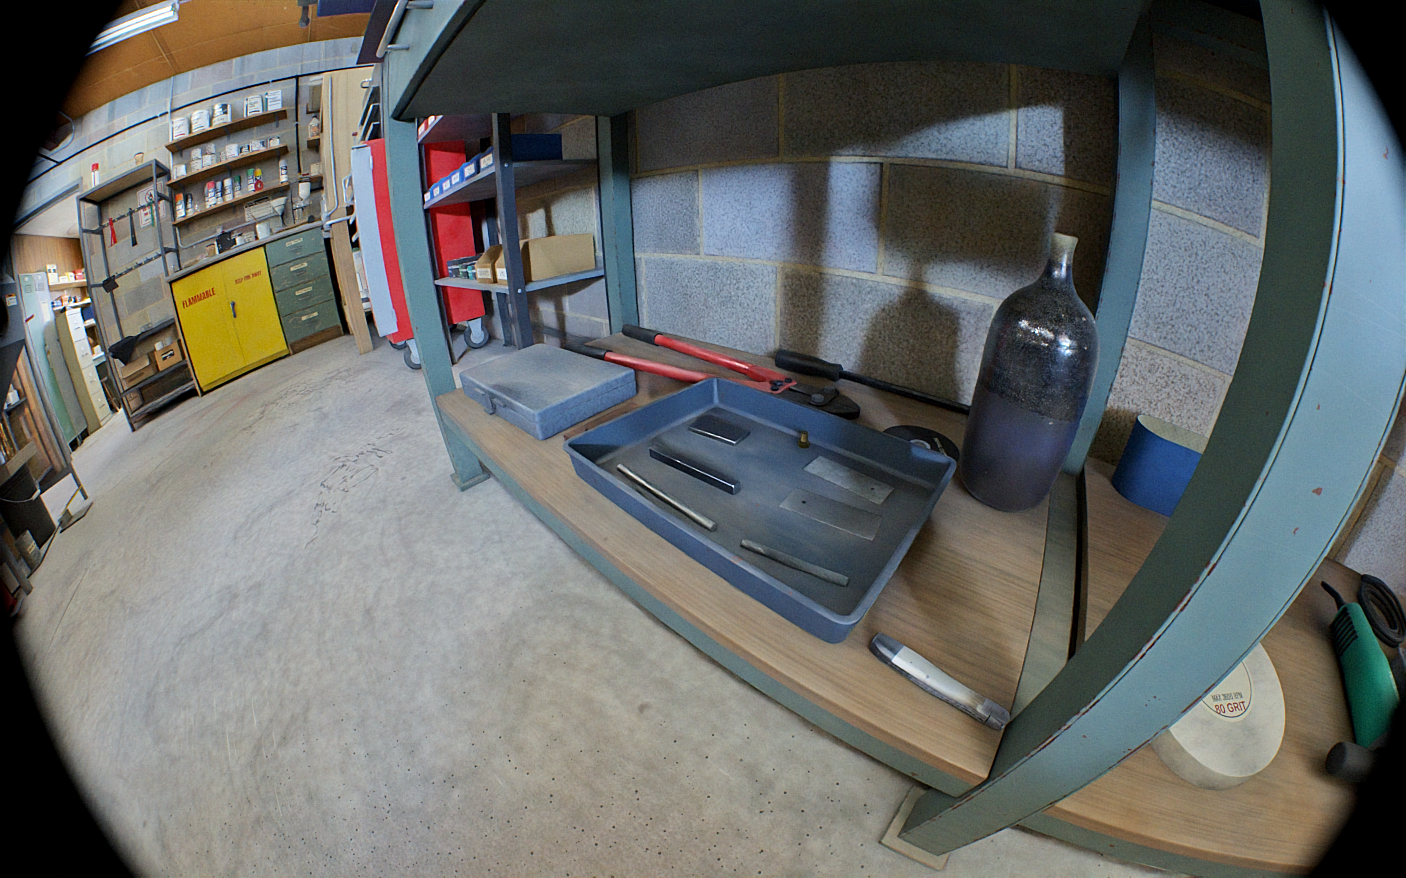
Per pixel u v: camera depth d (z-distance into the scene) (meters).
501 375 0.667
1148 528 0.353
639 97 0.650
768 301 0.833
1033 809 0.159
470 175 0.865
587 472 0.451
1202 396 0.366
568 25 0.318
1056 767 0.142
